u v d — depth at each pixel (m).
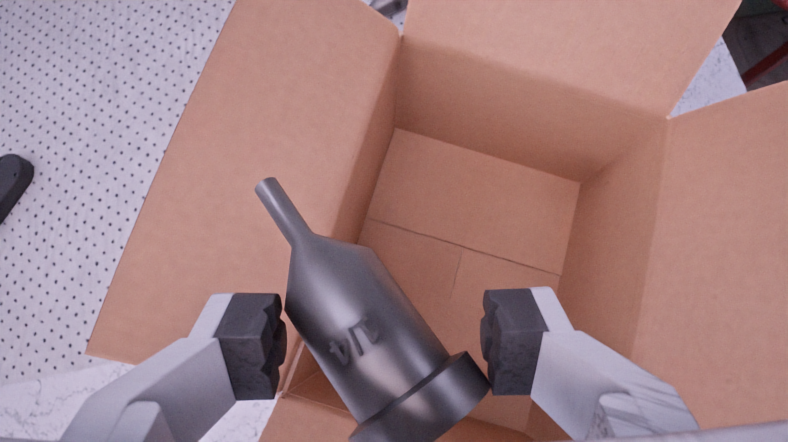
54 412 0.402
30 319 0.419
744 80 1.092
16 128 0.461
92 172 0.454
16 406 0.401
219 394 0.088
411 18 0.309
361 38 0.296
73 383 0.409
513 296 0.096
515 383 0.093
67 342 0.416
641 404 0.068
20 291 0.424
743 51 1.560
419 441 0.081
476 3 0.292
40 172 0.452
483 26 0.302
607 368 0.075
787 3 0.567
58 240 0.437
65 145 0.459
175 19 0.496
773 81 1.538
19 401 0.402
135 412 0.067
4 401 0.401
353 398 0.091
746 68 1.544
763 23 1.595
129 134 0.464
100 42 0.487
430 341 0.094
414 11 0.305
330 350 0.090
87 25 0.492
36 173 0.451
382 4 0.483
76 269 0.432
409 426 0.082
